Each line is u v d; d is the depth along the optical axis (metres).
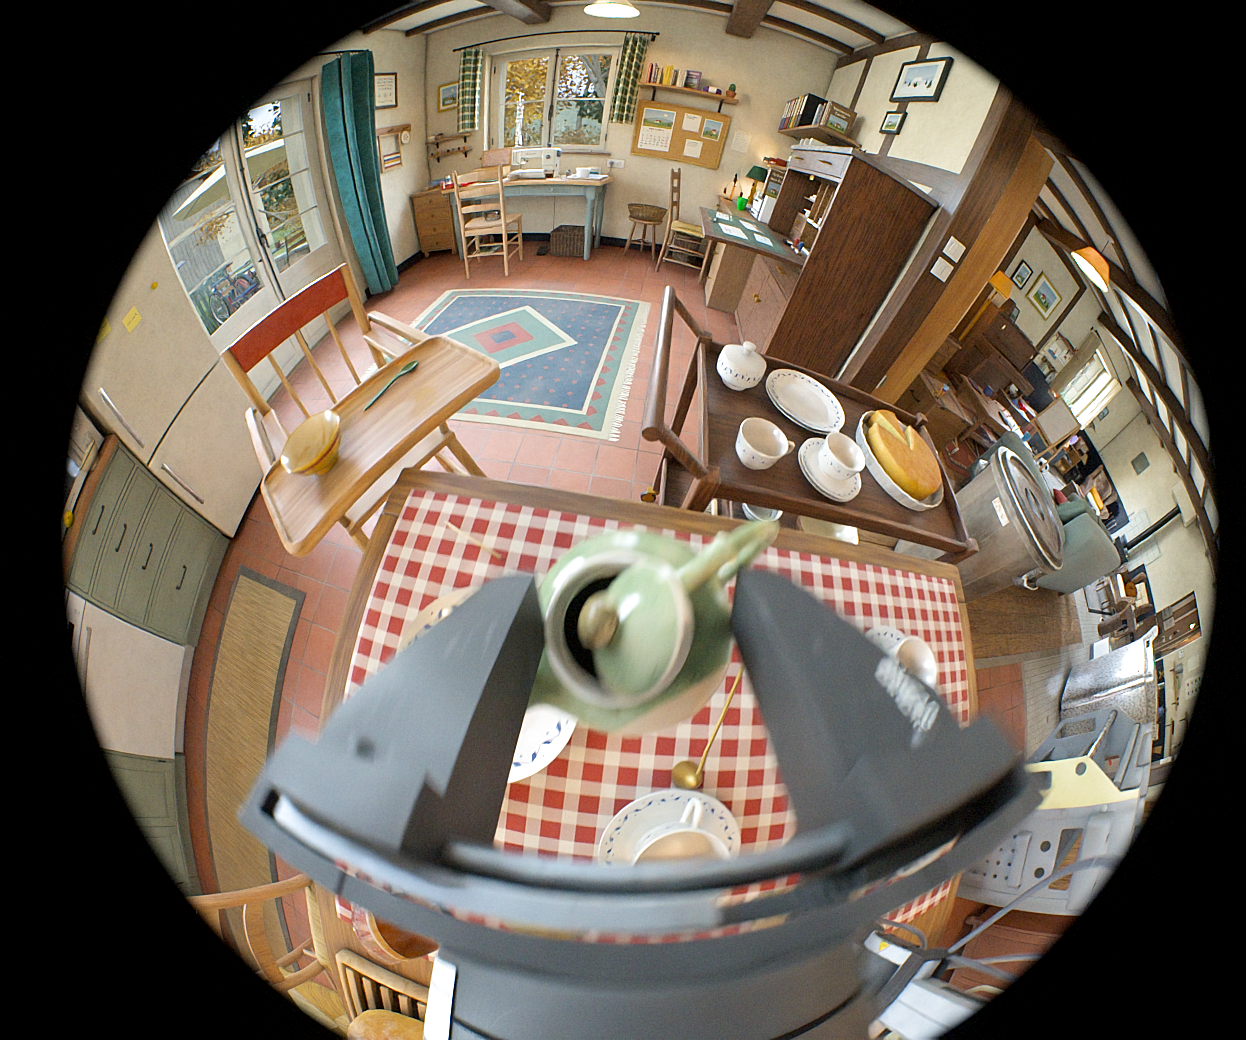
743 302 1.870
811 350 1.387
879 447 0.602
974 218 0.458
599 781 0.275
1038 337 1.871
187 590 0.591
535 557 0.367
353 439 0.380
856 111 0.695
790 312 1.237
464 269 2.169
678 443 0.436
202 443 0.603
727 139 1.531
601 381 1.591
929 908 0.181
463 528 0.369
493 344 1.650
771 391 0.639
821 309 1.182
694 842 0.241
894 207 0.657
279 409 1.282
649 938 0.192
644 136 1.588
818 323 1.249
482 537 0.368
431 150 1.448
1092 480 2.399
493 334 1.697
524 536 0.376
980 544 0.854
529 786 0.262
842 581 0.411
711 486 0.491
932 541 0.552
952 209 0.491
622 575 0.103
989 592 0.906
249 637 0.765
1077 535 0.863
